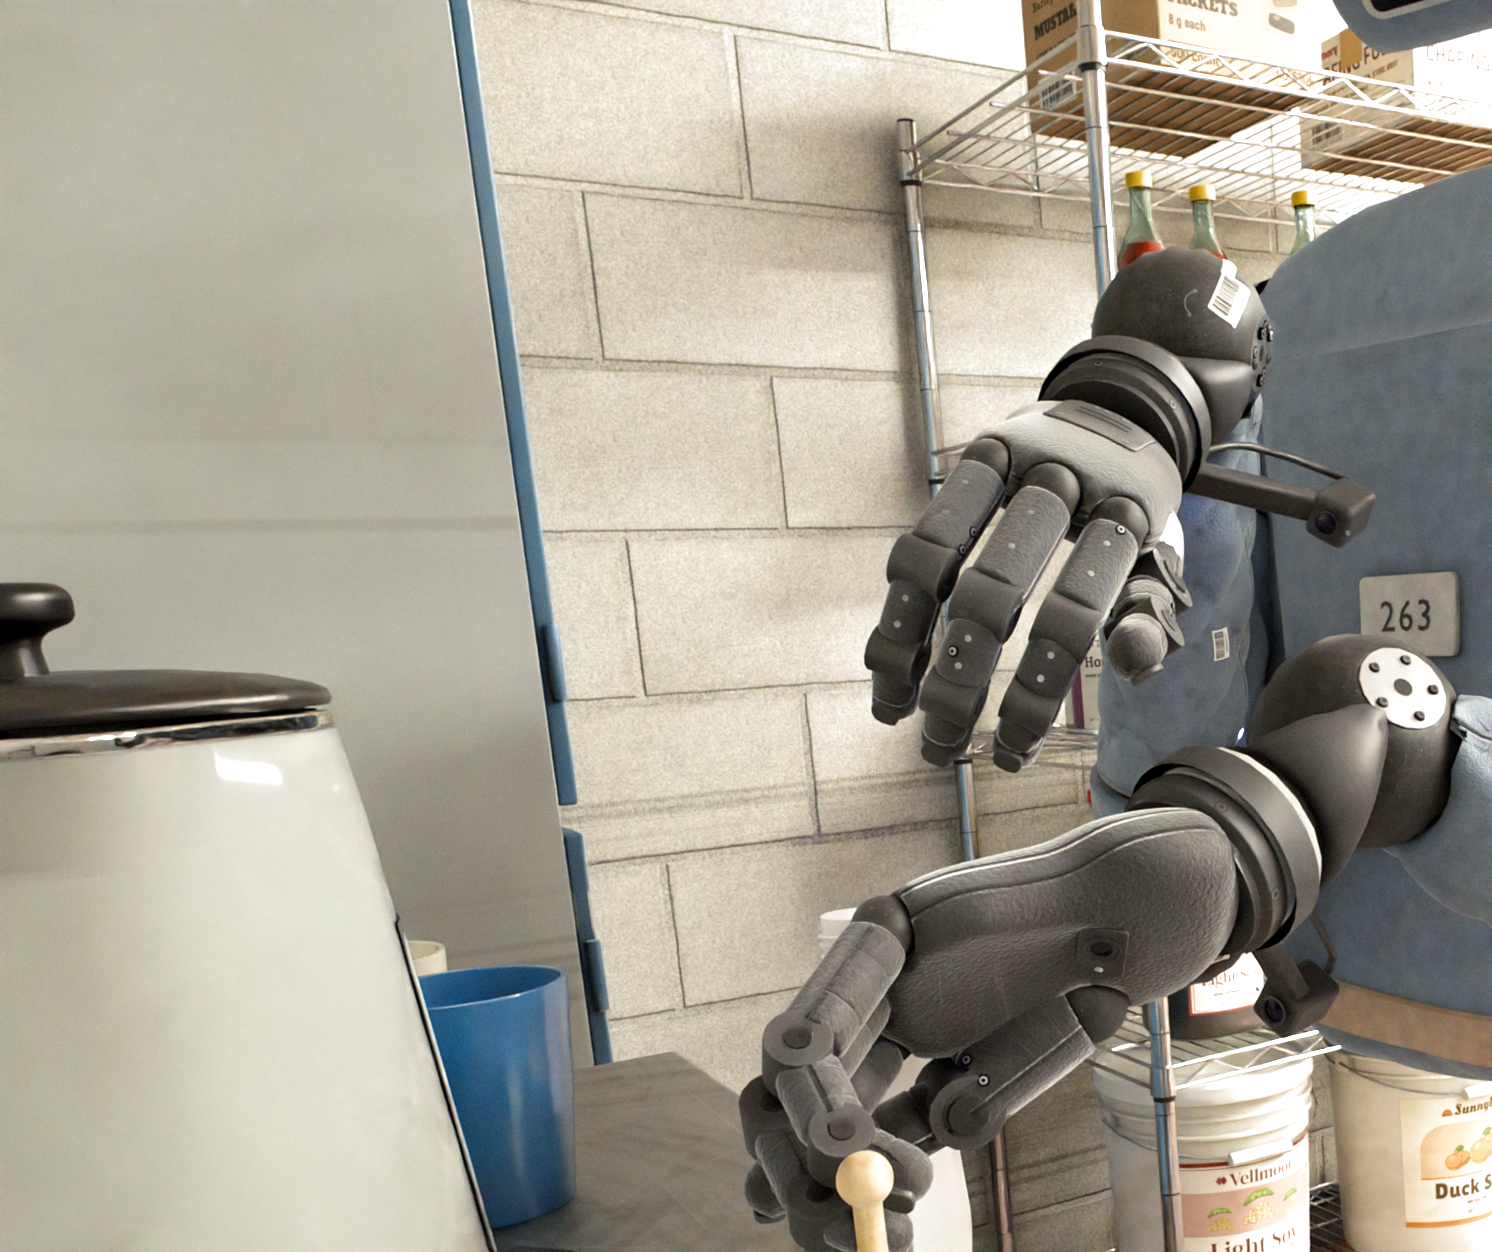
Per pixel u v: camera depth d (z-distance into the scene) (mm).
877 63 2081
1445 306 773
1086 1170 2467
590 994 1111
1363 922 840
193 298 924
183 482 932
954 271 2174
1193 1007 1979
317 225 955
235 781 329
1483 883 522
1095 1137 2469
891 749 2203
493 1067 612
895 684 489
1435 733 501
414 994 382
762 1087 403
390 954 370
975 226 2183
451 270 998
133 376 913
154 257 912
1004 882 428
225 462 942
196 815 319
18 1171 300
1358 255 828
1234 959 831
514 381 1038
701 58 1957
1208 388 603
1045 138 2227
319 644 981
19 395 885
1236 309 622
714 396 2013
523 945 1069
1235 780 461
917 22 2104
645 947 2045
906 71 2104
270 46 931
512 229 1861
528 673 1051
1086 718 2081
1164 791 466
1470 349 743
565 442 1920
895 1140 381
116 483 914
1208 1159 2072
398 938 380
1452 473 763
